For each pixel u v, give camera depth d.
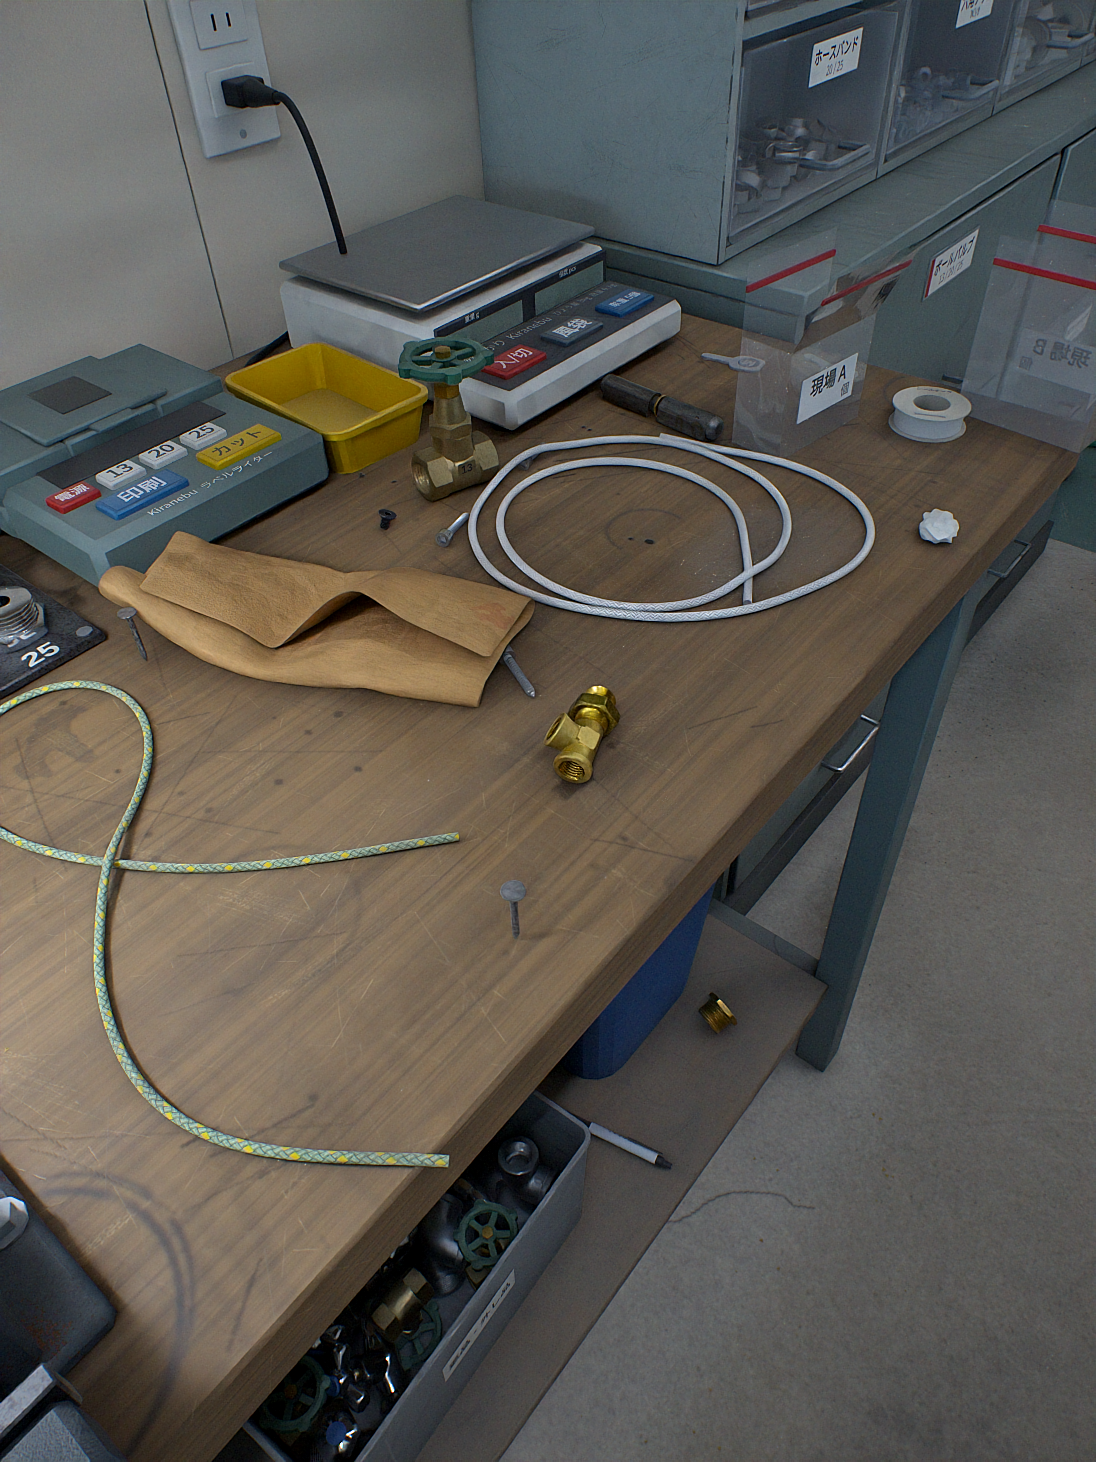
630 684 0.527
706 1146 1.029
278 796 0.477
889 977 1.368
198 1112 0.365
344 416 0.746
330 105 0.824
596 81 0.847
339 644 0.533
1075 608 1.938
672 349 0.823
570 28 0.836
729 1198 1.165
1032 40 1.268
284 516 0.656
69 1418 0.225
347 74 0.824
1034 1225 1.134
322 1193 0.343
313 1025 0.389
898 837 0.985
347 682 0.517
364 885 0.437
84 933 0.423
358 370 0.747
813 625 0.558
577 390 0.747
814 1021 1.220
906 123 1.038
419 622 0.522
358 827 0.461
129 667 0.549
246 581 0.558
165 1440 0.293
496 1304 0.849
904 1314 1.074
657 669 0.535
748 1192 1.169
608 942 0.413
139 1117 0.364
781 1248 1.124
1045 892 1.462
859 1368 1.039
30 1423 0.226
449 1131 0.358
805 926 1.431
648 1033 1.117
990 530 0.621
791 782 0.505
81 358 0.752
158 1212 0.340
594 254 0.812
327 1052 0.381
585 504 0.656
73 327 0.738
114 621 0.579
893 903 1.456
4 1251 0.322
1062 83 1.303
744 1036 1.116
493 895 0.431
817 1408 1.015
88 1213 0.340
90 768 0.494
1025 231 1.173
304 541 0.634
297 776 0.486
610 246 0.918
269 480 0.637
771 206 0.915
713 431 0.703
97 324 0.751
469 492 0.671
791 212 0.930
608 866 0.441
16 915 0.431
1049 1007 1.329
